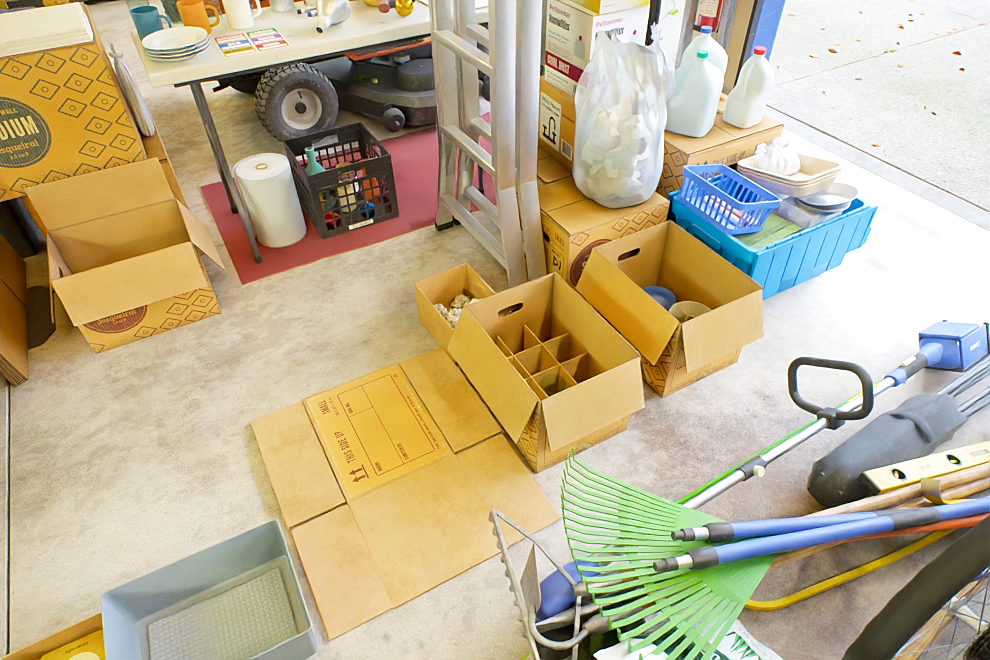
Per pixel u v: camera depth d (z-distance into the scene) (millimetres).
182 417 1882
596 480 1453
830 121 3222
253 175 2310
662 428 1824
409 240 2522
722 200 1974
